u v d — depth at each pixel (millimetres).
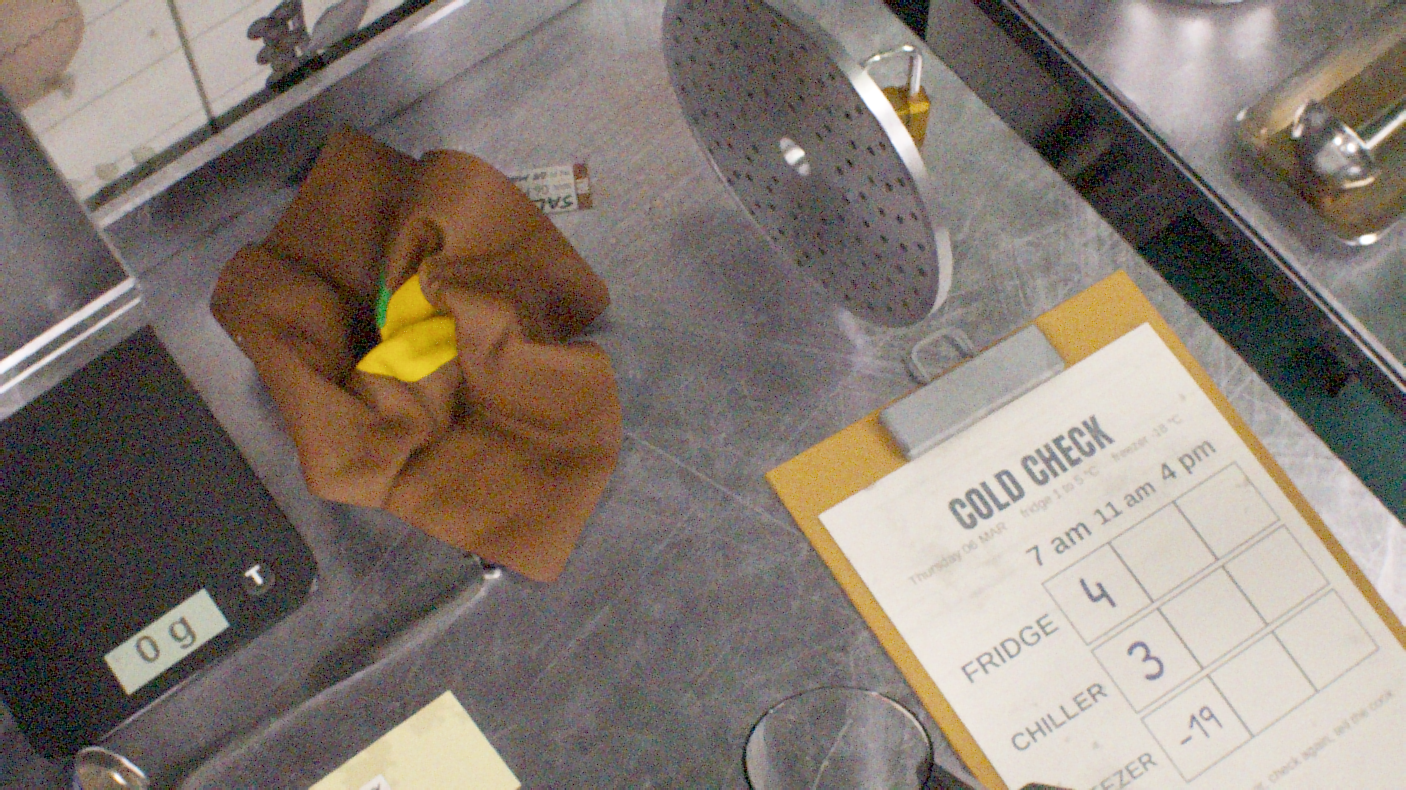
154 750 971
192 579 994
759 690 983
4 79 965
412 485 1030
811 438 1047
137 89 1038
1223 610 993
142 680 968
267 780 964
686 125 1139
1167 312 1080
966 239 1102
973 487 1027
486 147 1134
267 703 977
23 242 706
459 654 994
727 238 1104
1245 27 1145
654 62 1160
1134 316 1074
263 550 1001
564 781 963
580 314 1071
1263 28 1145
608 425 1024
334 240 1086
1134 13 1150
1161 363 1059
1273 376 1483
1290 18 1149
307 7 1081
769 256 1098
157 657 974
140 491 1017
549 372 1009
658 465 1041
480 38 1144
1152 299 1084
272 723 973
